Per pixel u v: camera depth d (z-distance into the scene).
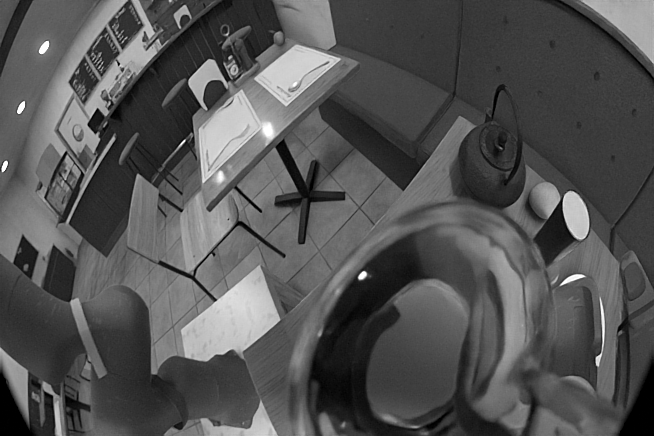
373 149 1.301
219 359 0.352
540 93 0.486
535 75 0.482
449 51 0.813
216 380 0.280
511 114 0.651
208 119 0.917
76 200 1.354
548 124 0.493
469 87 0.804
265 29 2.434
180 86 1.613
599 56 0.197
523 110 0.588
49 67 1.229
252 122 0.744
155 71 1.711
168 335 1.089
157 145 2.106
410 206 0.392
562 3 0.268
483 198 0.286
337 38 1.536
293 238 1.300
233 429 0.303
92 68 2.215
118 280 1.574
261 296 0.506
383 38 1.145
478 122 0.776
